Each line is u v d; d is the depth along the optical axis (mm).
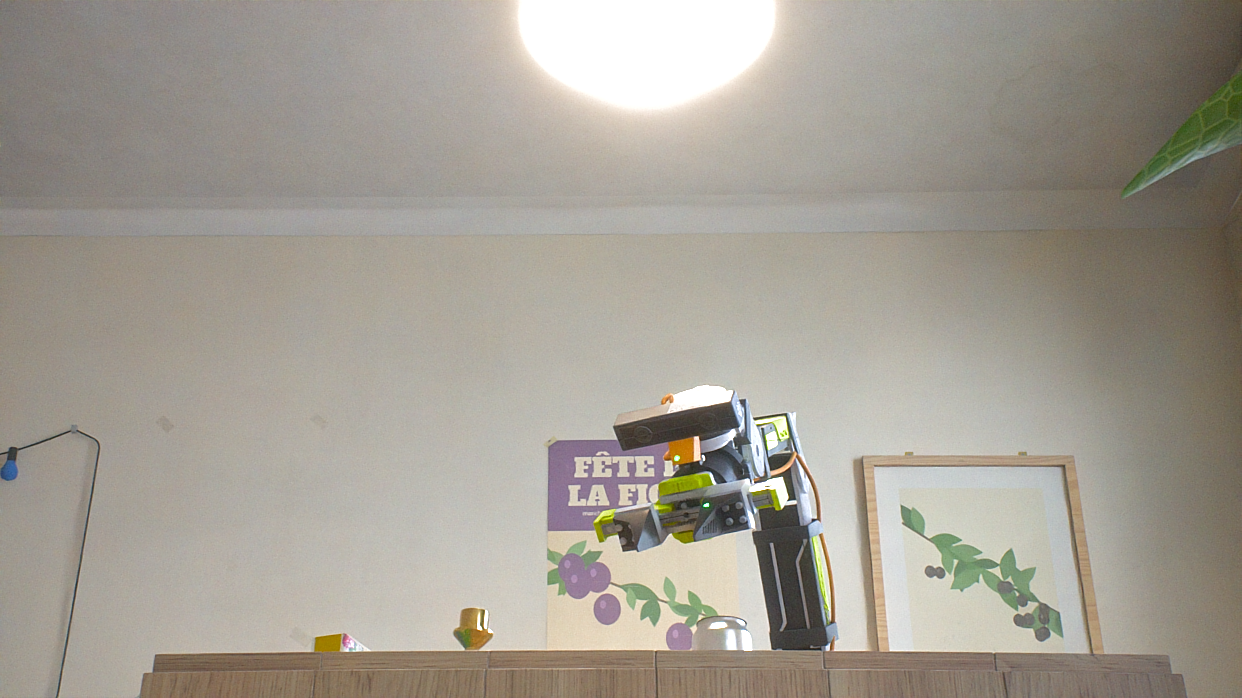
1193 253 3964
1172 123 3755
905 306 3916
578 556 3644
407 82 3625
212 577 3641
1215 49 3537
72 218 4059
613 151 3841
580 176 3928
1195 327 3875
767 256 3986
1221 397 3793
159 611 3608
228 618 3597
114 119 3754
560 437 3777
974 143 3815
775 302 3928
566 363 3864
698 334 3892
